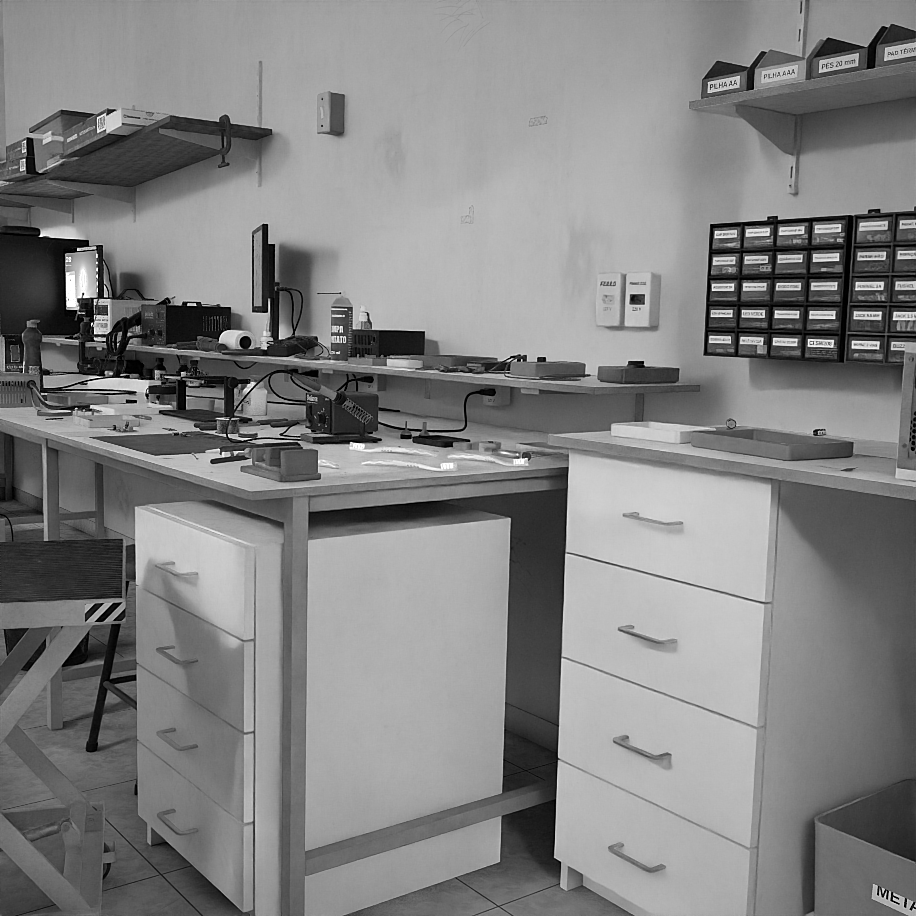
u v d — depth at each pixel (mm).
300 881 1900
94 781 2565
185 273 4386
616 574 1948
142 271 4721
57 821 2097
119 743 2794
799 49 2137
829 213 2117
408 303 3212
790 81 1939
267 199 3835
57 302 4803
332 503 1856
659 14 2420
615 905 2076
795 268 2098
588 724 2023
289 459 1846
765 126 2104
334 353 2957
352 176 3409
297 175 3668
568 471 2143
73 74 5243
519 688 2911
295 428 2728
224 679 1906
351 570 1946
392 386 3298
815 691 1804
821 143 2123
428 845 2117
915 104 1971
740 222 2112
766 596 1704
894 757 1967
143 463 2084
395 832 2012
